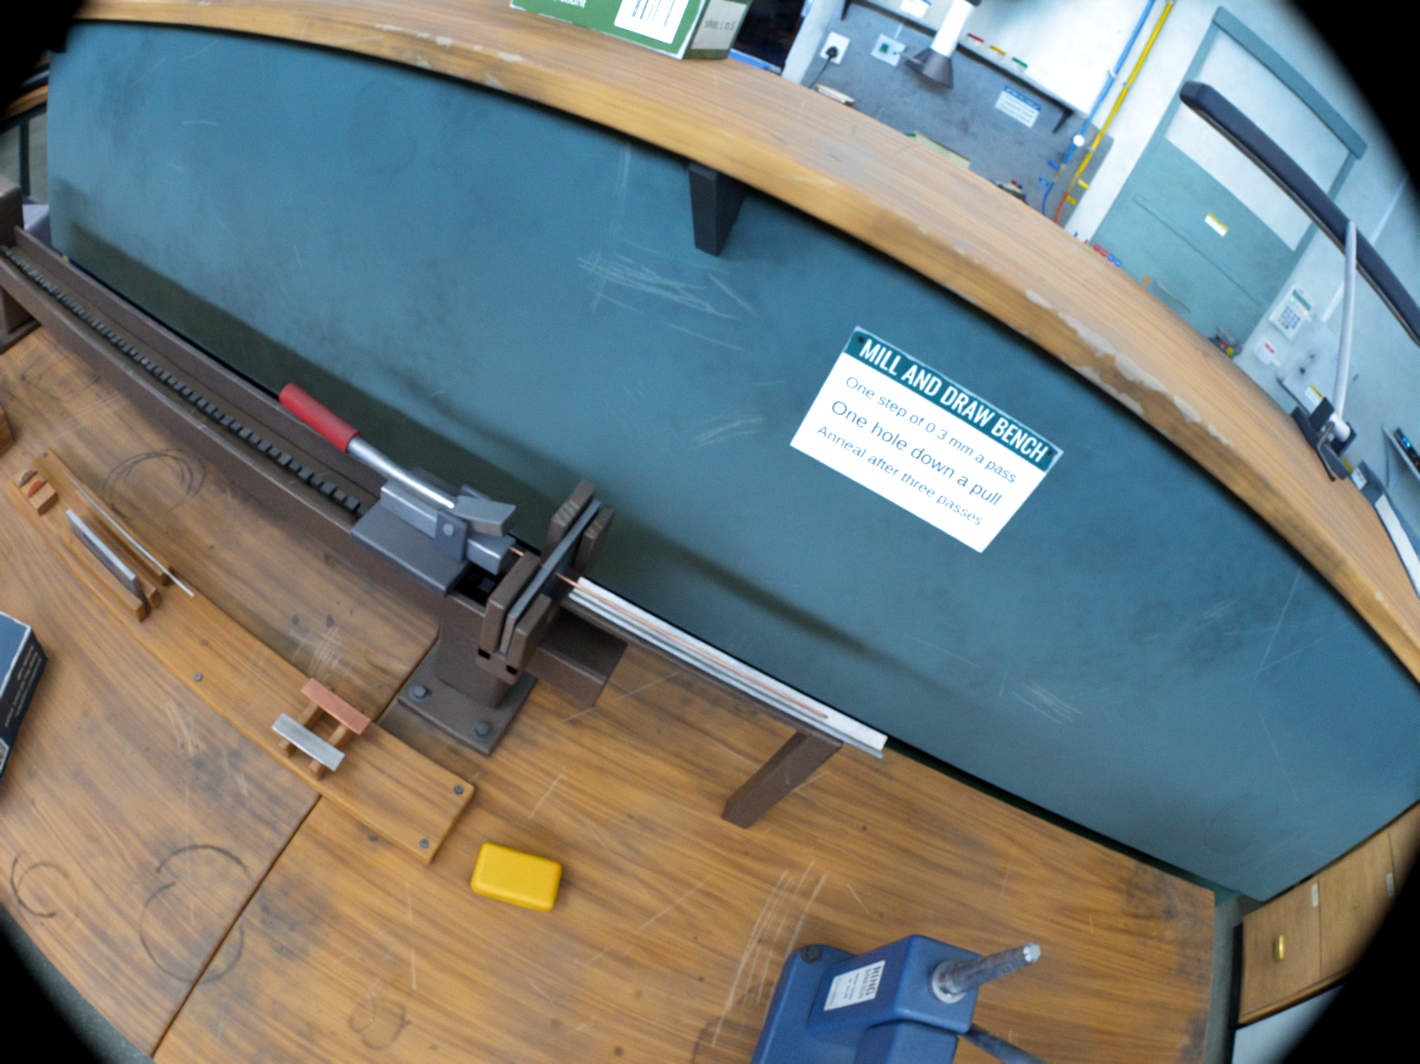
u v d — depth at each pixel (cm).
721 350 51.7
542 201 48.9
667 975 47.6
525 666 47.3
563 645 52.1
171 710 46.3
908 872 60.0
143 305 73.1
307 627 56.7
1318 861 59.8
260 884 41.3
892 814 64.0
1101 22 173.1
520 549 52.9
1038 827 67.8
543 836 52.5
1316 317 194.3
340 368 66.3
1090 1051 49.2
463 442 66.3
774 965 50.5
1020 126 210.6
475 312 56.9
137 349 55.0
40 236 90.8
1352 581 29.5
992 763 68.0
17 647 37.8
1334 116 141.7
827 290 46.2
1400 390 188.0
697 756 62.1
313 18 31.3
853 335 47.3
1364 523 38.7
